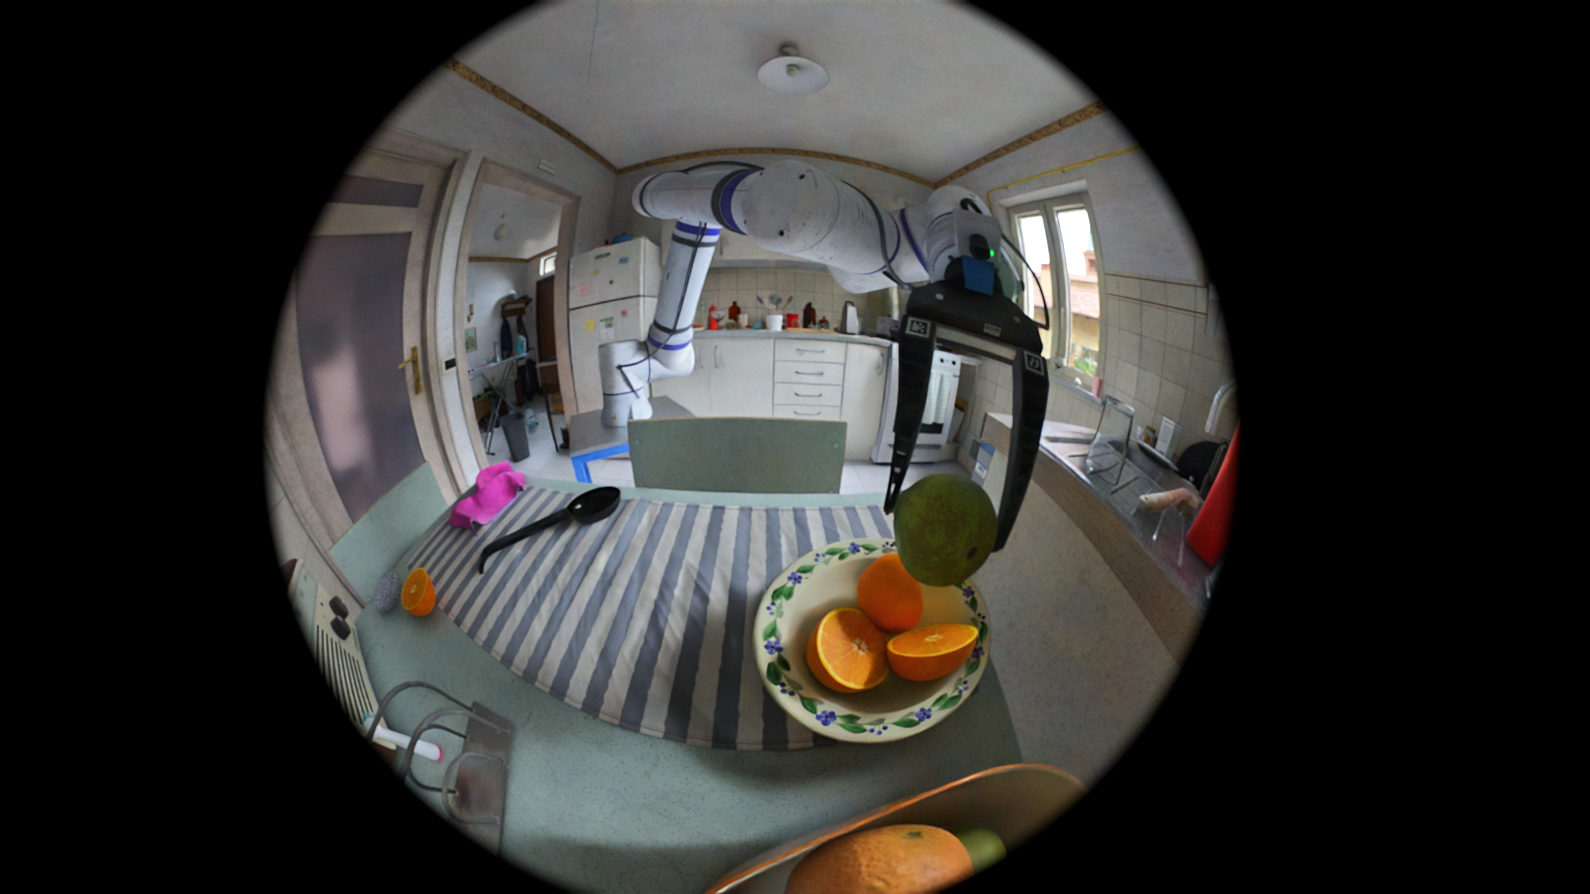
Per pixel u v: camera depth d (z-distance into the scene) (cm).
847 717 9.7
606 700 12.1
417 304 36.5
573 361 171.5
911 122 63.8
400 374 37.2
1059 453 16.3
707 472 52.4
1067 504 12.9
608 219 173.8
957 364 160.7
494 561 21.8
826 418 188.4
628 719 11.0
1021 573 17.7
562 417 301.7
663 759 8.3
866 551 23.7
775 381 179.9
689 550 29.6
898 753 7.3
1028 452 10.0
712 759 8.9
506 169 42.7
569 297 152.1
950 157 85.4
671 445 50.3
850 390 179.9
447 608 12.0
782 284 204.9
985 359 156.5
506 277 278.5
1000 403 143.8
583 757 6.2
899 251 22.8
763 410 187.9
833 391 180.8
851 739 8.0
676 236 61.4
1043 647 9.1
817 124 100.3
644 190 39.3
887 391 176.7
